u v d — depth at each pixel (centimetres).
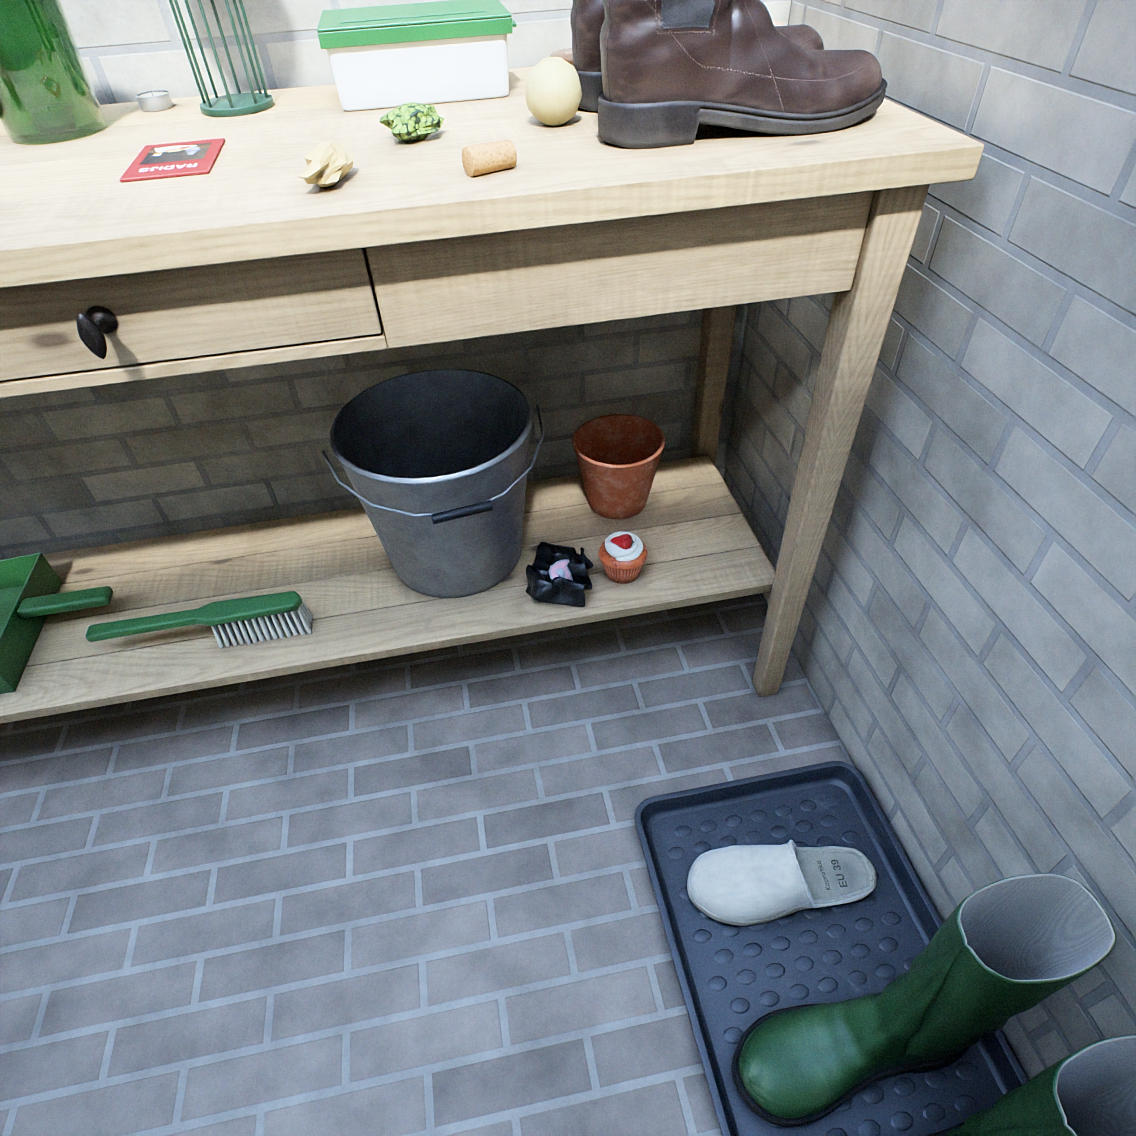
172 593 117.5
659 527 124.2
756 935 99.7
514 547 114.1
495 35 80.6
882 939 98.6
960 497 81.3
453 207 60.8
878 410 94.3
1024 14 62.9
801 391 114.4
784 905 97.9
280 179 66.4
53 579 118.2
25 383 67.6
